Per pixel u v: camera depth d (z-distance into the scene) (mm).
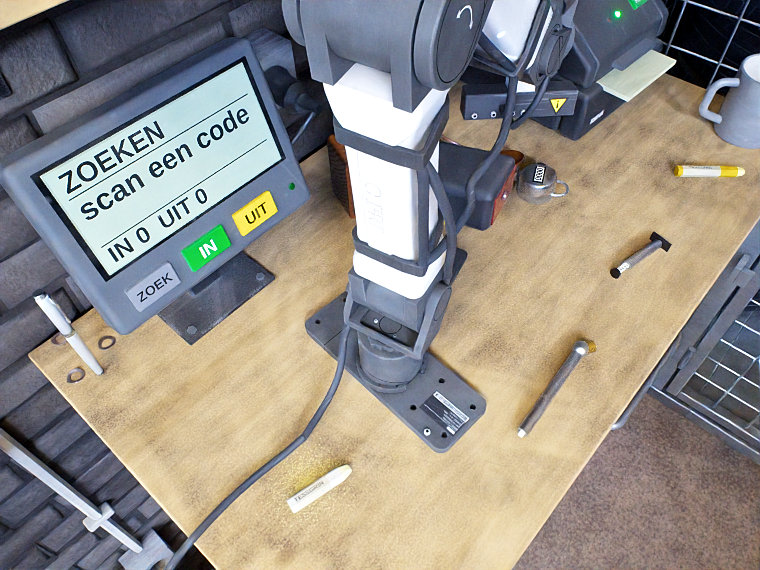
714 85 777
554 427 577
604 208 752
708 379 1608
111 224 484
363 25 300
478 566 503
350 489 544
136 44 564
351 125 365
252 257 714
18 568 834
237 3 629
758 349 1661
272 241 729
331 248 720
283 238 732
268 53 629
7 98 501
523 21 456
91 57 537
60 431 754
